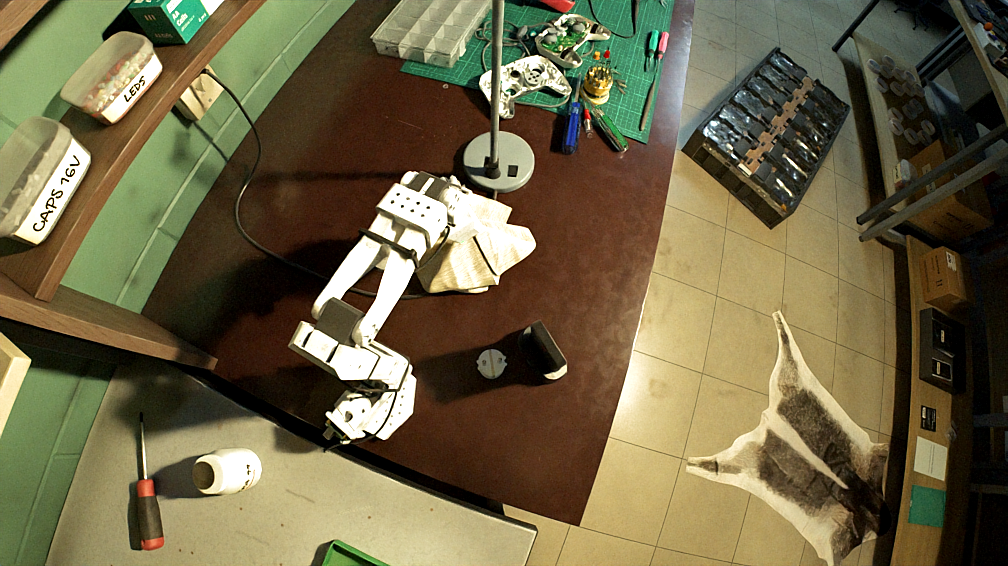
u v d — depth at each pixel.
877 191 1.613
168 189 0.525
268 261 0.570
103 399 0.482
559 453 0.503
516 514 1.130
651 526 1.125
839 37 2.039
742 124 1.488
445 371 0.531
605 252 0.597
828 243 1.489
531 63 0.690
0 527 0.321
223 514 0.449
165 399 0.493
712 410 1.251
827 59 1.931
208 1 0.358
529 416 0.517
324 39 0.732
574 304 0.569
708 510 1.142
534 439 0.508
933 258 1.233
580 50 0.736
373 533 0.458
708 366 1.300
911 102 1.609
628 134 0.670
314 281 0.563
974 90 1.447
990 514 0.963
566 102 0.686
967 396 1.123
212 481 0.383
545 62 0.698
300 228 0.589
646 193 0.635
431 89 0.688
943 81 2.052
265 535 0.445
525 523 0.490
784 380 1.287
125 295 0.498
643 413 1.243
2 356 0.218
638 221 0.617
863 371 1.309
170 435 0.477
